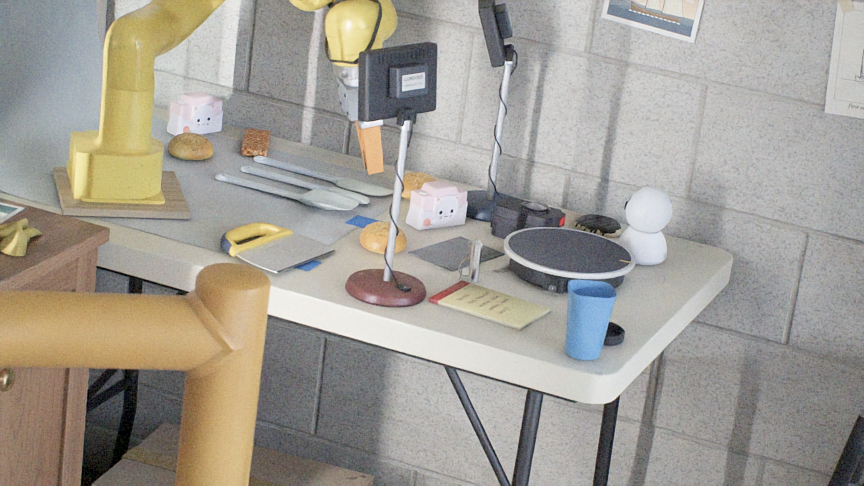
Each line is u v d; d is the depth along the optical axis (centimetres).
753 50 348.2
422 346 311.5
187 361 231.4
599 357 308.0
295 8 379.6
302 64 382.0
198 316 230.7
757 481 368.3
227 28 386.2
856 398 356.8
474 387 385.2
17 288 302.1
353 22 320.6
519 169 370.4
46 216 321.1
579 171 366.0
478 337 309.8
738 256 358.5
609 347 311.9
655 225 343.2
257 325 232.1
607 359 307.6
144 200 341.5
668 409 371.1
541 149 367.7
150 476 370.5
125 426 404.7
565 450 381.3
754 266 357.9
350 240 340.9
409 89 310.4
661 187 360.8
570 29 359.9
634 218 343.3
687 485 373.5
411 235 346.3
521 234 339.9
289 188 360.4
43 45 372.0
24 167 352.9
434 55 315.6
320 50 379.8
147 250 326.9
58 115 370.2
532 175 369.7
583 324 303.4
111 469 371.3
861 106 343.0
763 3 345.5
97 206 338.0
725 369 364.9
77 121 372.8
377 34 323.5
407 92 310.3
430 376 388.3
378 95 309.2
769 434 364.8
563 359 305.8
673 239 358.9
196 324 230.5
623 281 337.7
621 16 355.3
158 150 343.0
